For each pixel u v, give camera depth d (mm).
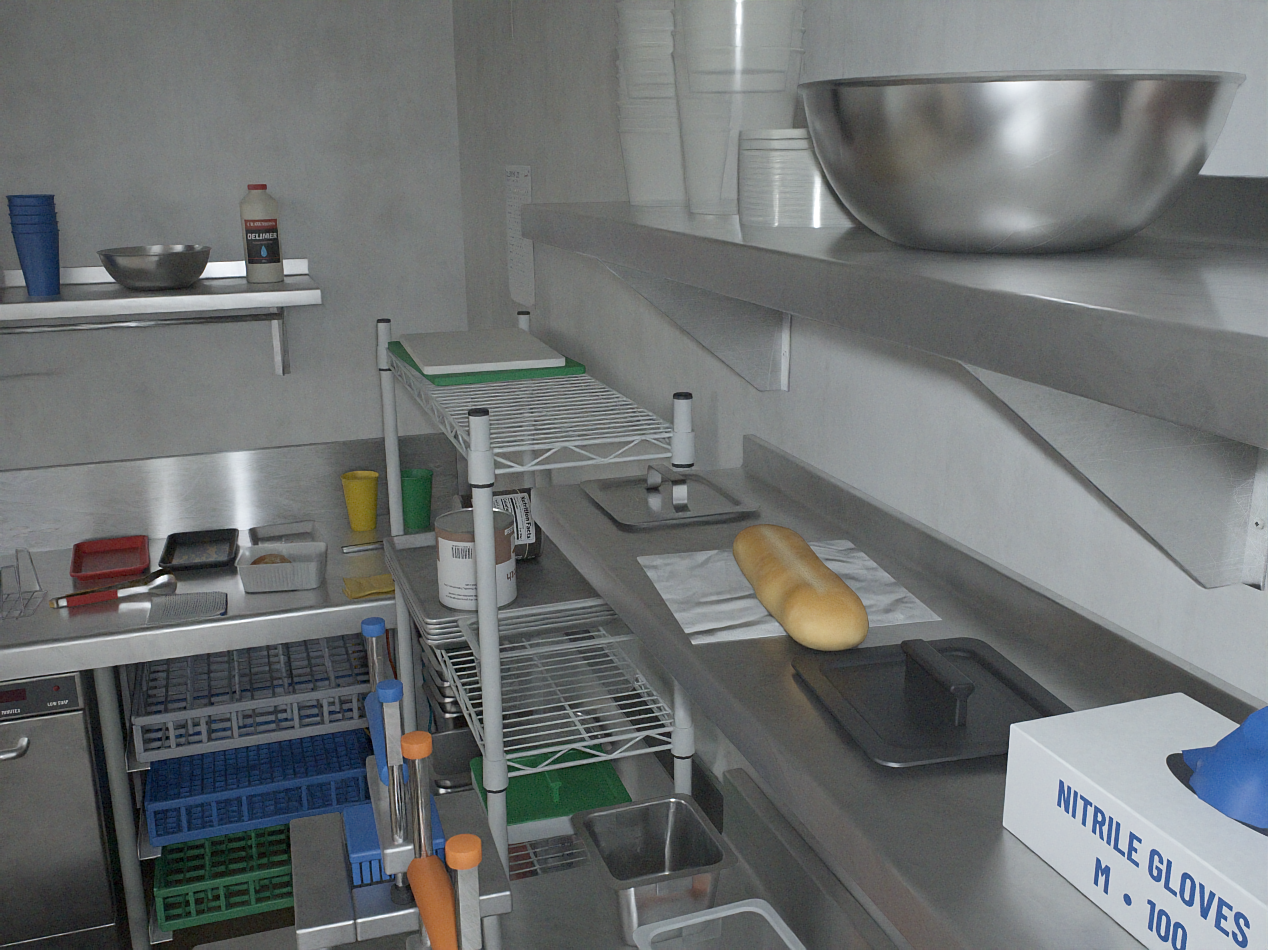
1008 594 988
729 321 1337
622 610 1099
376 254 2997
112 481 2899
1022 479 978
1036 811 669
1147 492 725
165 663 2923
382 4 2858
